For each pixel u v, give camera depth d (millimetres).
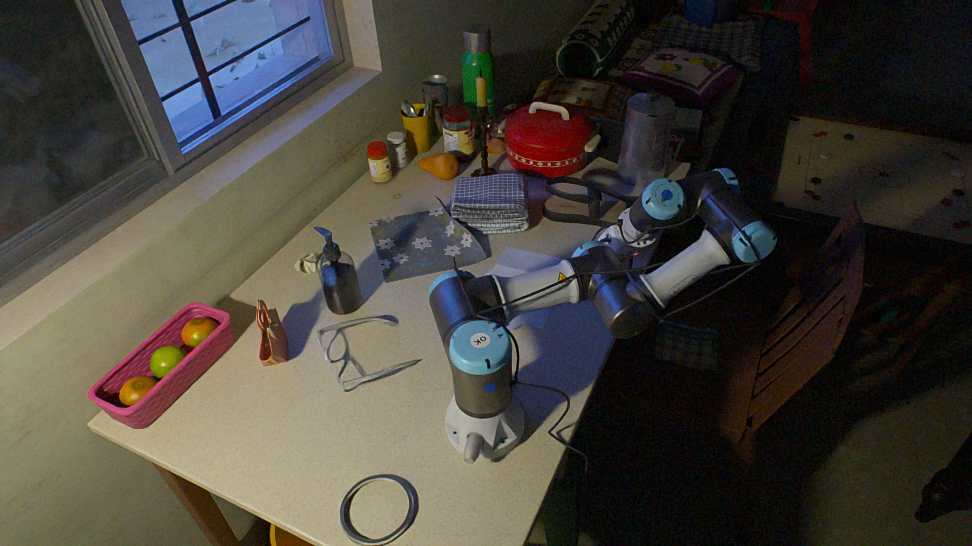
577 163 1557
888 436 1854
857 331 1999
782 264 2429
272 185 1351
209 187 1228
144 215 1165
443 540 896
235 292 1296
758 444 1847
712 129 2308
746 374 1508
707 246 945
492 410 941
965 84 3493
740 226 922
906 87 3487
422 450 1006
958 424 1877
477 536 899
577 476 1708
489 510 928
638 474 1786
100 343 1072
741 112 3331
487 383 897
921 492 1721
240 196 1275
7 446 971
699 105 2361
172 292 1183
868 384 1995
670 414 1456
